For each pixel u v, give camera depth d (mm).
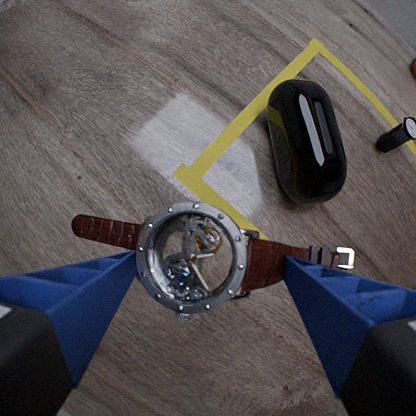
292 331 281
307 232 289
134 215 274
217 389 268
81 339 52
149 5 292
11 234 257
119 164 275
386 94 317
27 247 259
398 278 299
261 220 285
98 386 255
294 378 277
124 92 281
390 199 305
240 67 296
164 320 269
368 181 302
